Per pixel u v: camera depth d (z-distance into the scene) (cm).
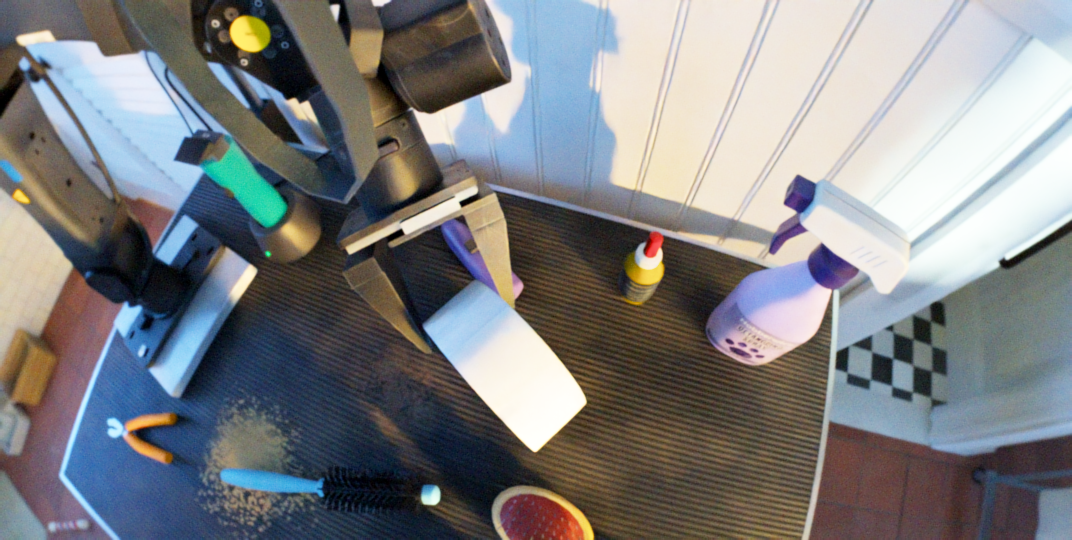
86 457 35.1
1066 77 16.2
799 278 27.3
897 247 19.9
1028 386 73.7
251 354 41.1
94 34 11.7
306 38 10.2
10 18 8.3
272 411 38.7
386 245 31.8
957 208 32.5
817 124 32.6
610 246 45.6
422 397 39.6
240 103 16.6
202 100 14.8
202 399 39.0
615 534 34.6
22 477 97.2
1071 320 68.0
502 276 30.5
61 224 21.6
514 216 47.2
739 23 27.2
